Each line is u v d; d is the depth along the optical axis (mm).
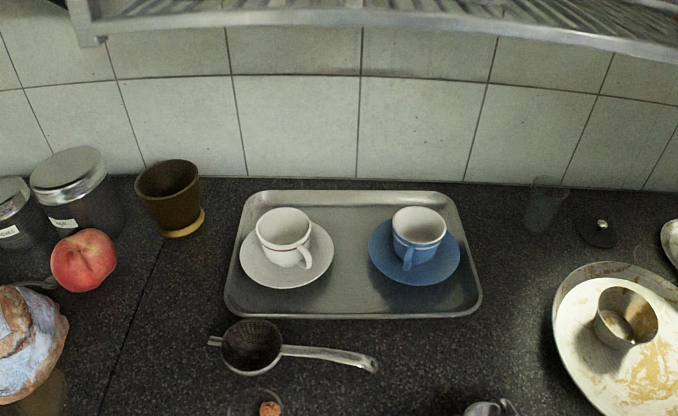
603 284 558
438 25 255
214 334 494
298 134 667
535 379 454
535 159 691
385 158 699
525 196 708
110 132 660
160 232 611
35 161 701
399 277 545
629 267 560
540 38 257
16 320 413
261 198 663
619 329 496
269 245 514
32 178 514
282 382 451
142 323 499
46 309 457
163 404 422
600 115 621
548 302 538
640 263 592
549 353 480
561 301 535
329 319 517
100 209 561
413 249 521
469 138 666
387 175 725
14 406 397
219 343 454
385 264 566
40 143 672
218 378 451
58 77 580
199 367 460
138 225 631
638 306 492
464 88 601
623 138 650
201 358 468
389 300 539
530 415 422
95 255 498
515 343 492
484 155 689
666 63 544
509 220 660
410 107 628
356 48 562
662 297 538
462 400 438
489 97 610
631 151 668
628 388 436
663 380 440
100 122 645
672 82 565
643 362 461
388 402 437
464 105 622
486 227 646
